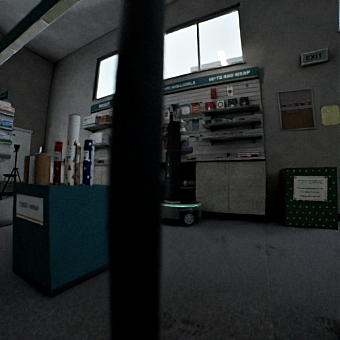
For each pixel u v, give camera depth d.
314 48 2.436
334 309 0.659
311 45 2.456
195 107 3.138
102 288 0.819
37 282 0.760
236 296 0.765
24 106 5.039
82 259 0.867
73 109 4.990
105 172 3.594
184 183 2.988
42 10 0.385
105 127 4.208
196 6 3.407
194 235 1.794
